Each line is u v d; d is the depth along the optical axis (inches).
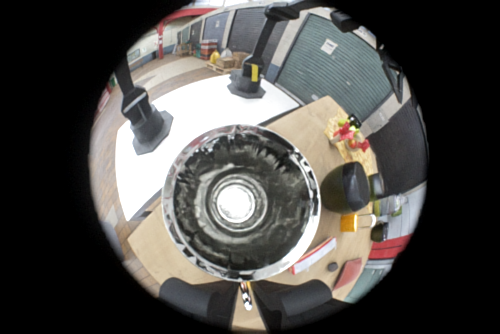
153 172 7.57
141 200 5.75
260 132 2.37
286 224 2.32
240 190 5.29
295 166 2.45
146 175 7.06
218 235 2.18
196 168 2.08
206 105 13.48
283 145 2.43
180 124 10.93
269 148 2.62
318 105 14.51
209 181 2.92
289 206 2.62
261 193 4.97
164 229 3.18
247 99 16.55
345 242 5.51
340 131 7.52
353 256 4.82
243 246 2.04
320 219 5.98
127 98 2.78
